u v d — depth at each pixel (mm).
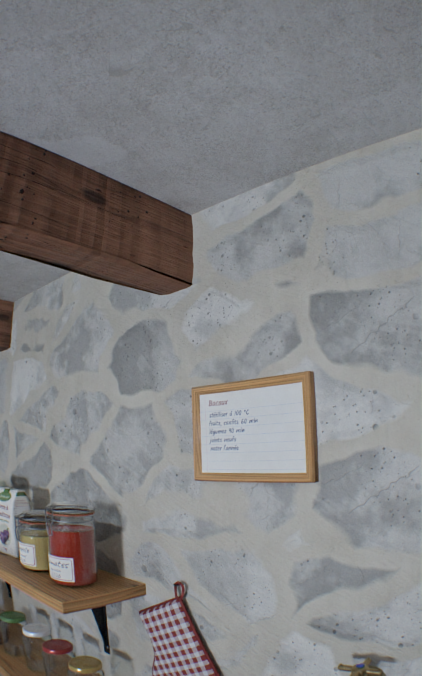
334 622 602
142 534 901
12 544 1017
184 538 826
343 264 701
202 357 865
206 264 894
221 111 621
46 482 1169
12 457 1319
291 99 591
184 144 701
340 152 718
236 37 474
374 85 546
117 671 894
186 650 746
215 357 845
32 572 897
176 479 862
